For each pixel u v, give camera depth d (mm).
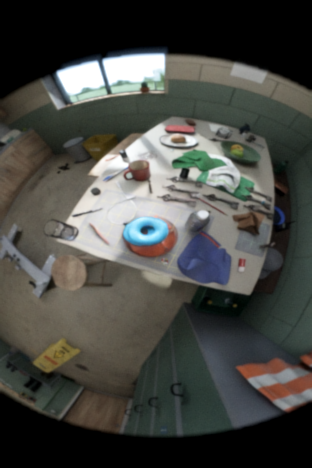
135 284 1184
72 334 1085
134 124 847
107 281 1188
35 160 1197
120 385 906
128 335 1099
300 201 724
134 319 1130
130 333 1103
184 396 175
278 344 403
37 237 1261
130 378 957
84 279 754
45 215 1300
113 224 498
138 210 505
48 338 1056
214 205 511
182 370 369
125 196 512
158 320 1128
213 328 644
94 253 486
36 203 1333
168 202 513
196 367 320
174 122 632
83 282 751
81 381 880
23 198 1360
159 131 603
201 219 372
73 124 772
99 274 1198
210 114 558
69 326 1104
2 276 1184
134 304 1155
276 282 736
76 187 1348
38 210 1315
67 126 791
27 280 1183
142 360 1035
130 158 556
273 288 731
